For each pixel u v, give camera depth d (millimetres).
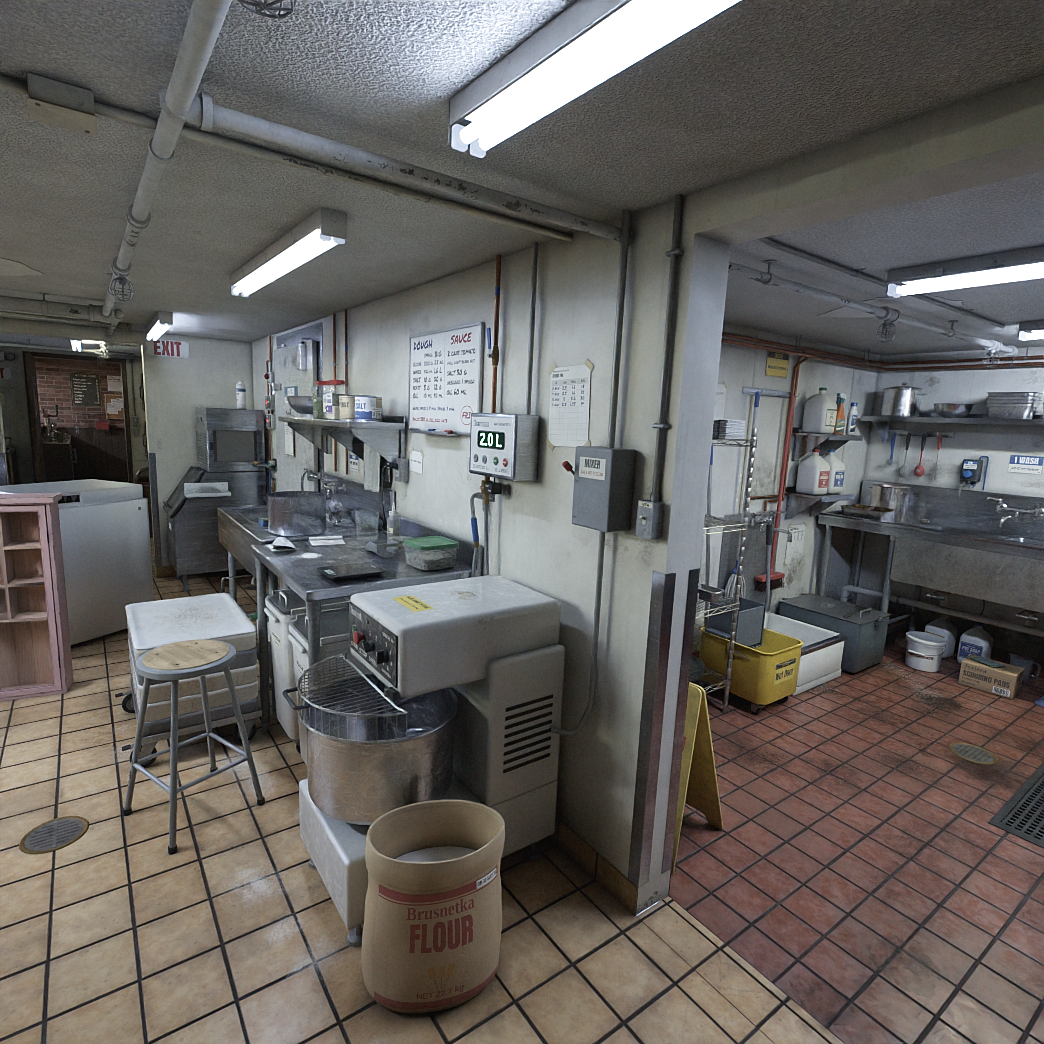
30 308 3335
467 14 891
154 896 1874
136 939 1724
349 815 1702
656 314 1658
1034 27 868
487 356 2238
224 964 1656
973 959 1774
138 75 1094
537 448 2111
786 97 1077
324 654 2209
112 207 1841
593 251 1840
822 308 2903
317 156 1410
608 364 1819
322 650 2194
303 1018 1518
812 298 2694
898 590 4554
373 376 3265
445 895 1485
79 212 1903
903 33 892
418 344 2788
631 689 1830
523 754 1950
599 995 1614
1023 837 2317
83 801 2305
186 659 2133
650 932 1818
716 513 3678
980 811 2475
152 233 2103
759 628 3444
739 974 1691
